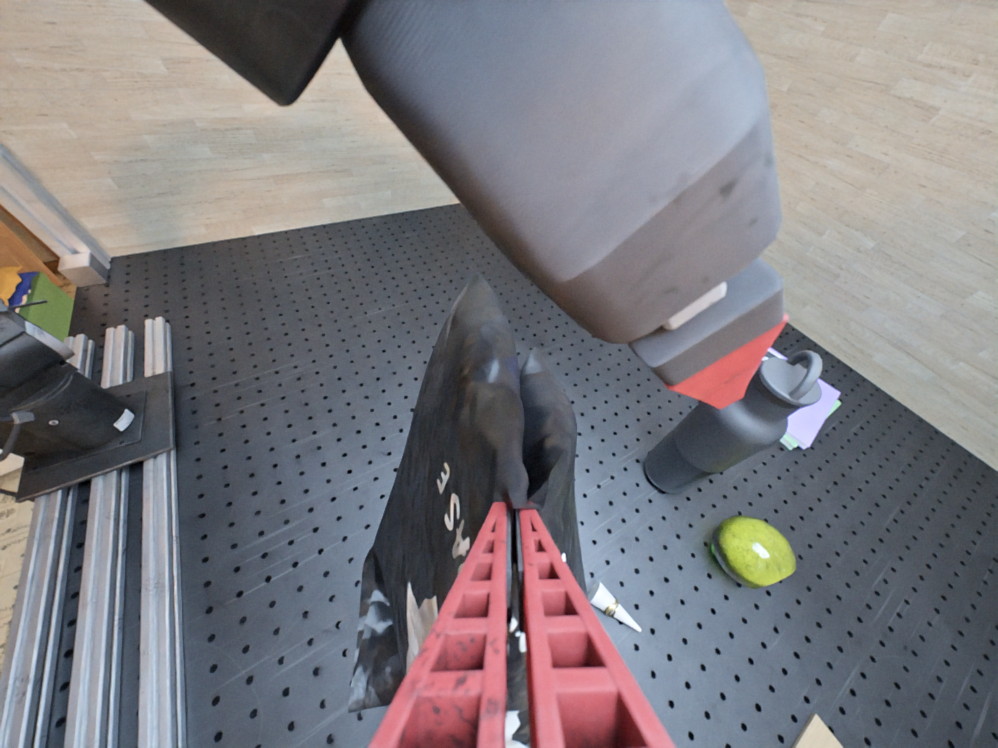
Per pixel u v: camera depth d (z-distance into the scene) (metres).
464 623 0.050
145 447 0.383
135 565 0.339
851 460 0.526
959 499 0.507
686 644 0.356
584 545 0.402
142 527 0.359
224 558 0.351
